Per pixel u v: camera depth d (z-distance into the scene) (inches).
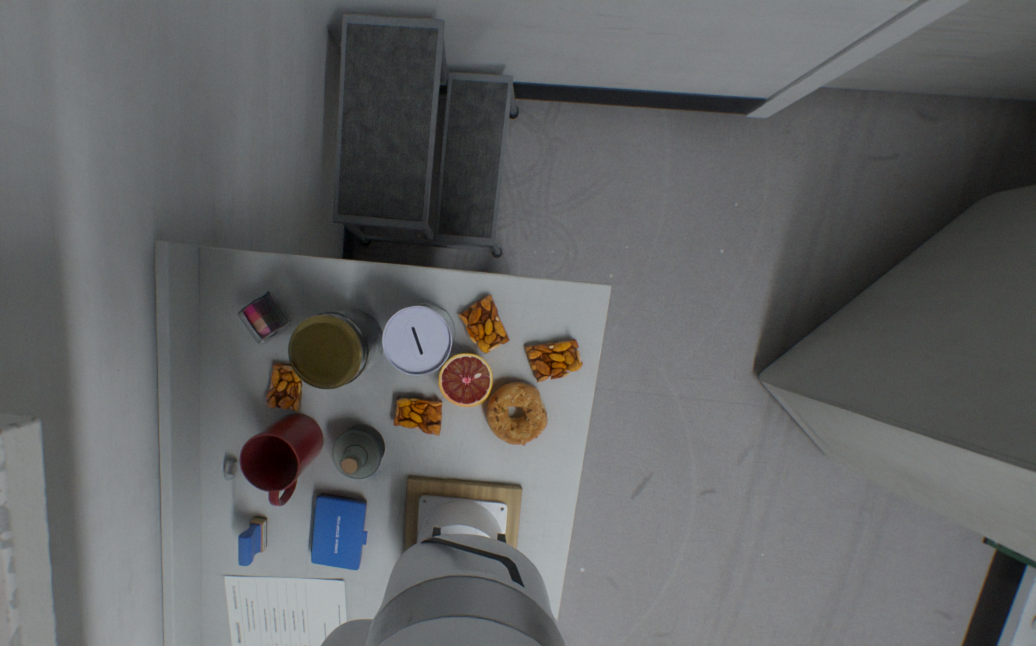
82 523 20.40
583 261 57.26
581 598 65.62
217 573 28.63
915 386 39.53
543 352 24.17
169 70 22.81
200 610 29.04
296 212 40.31
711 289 56.63
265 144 33.42
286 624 28.87
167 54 22.56
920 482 41.93
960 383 36.70
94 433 20.53
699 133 53.61
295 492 27.18
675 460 60.88
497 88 45.55
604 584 64.94
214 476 27.42
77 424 19.57
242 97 29.70
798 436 59.00
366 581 27.87
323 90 43.61
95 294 19.78
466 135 46.52
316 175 44.14
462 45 44.00
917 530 59.95
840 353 49.47
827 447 54.77
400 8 38.96
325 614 28.45
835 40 37.68
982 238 47.08
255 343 25.71
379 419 25.92
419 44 37.21
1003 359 35.61
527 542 26.55
